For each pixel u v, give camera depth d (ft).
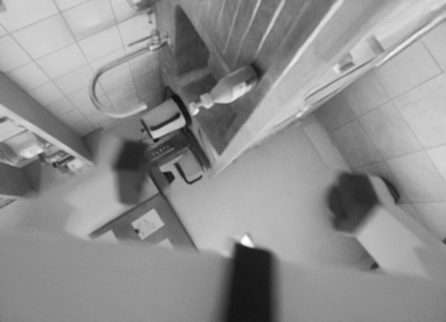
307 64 1.668
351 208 0.336
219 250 6.268
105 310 0.177
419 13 2.216
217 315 0.186
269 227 6.509
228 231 6.358
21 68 3.196
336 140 6.879
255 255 0.220
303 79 1.772
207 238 6.267
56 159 4.421
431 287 0.229
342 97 5.950
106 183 0.302
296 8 1.527
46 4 2.658
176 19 3.123
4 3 2.431
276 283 0.208
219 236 6.312
